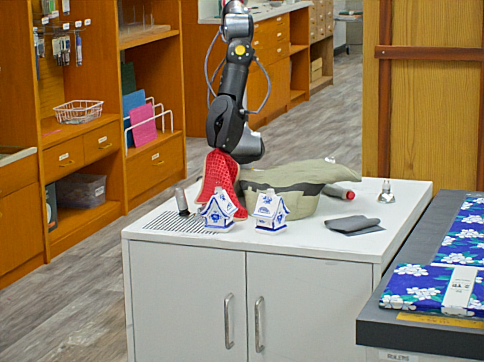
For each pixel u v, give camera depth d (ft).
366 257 6.972
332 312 7.169
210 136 7.874
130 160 18.848
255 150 8.560
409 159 13.094
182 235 7.456
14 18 15.271
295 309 7.265
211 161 7.931
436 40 12.596
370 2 12.765
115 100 18.222
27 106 15.576
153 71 20.942
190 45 24.837
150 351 7.789
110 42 17.968
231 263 7.353
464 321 6.018
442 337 5.926
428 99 12.814
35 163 15.691
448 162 12.925
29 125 15.649
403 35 12.723
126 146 18.825
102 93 18.279
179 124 21.035
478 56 12.286
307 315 7.243
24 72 15.444
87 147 17.236
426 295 6.289
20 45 15.351
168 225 7.689
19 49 15.374
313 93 31.069
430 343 5.961
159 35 19.649
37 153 15.725
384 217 7.795
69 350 12.917
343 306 7.127
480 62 12.475
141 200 19.494
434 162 12.989
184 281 7.529
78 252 16.740
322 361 7.293
